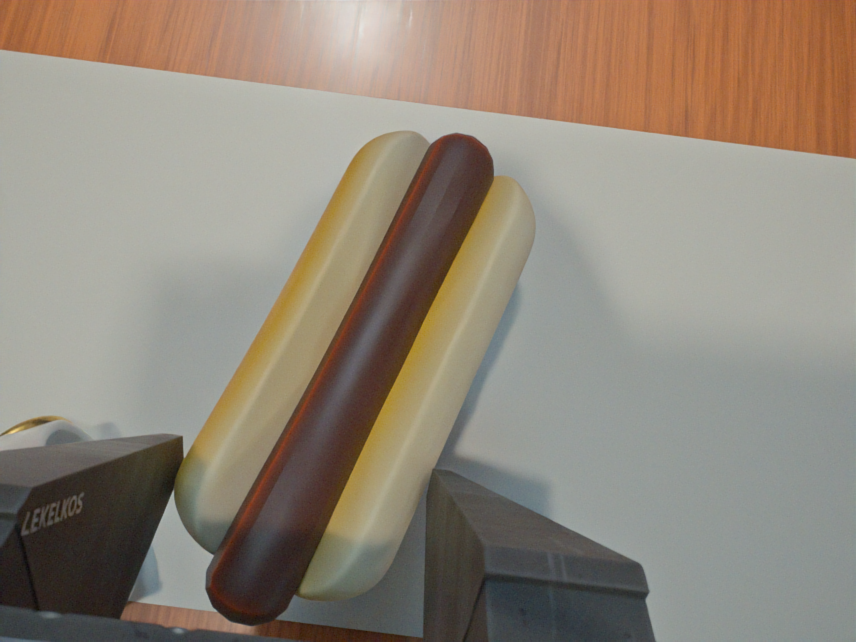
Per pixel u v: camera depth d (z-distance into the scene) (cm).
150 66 39.6
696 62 40.8
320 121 39.0
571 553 11.4
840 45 41.4
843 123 40.2
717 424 35.6
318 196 37.9
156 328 35.8
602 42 40.9
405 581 33.3
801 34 41.5
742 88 40.5
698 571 33.8
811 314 37.2
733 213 38.5
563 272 37.3
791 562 34.1
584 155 39.0
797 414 35.9
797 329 37.0
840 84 40.8
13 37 39.7
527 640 10.2
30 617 9.1
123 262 36.6
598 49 40.8
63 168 37.8
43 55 39.4
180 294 36.3
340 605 32.9
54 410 34.7
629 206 38.4
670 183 38.8
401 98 39.6
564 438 35.2
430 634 15.8
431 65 40.2
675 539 34.2
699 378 36.2
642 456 35.1
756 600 33.6
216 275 36.6
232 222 37.4
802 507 34.7
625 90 40.2
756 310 37.2
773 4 42.0
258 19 40.5
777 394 36.1
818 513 34.7
